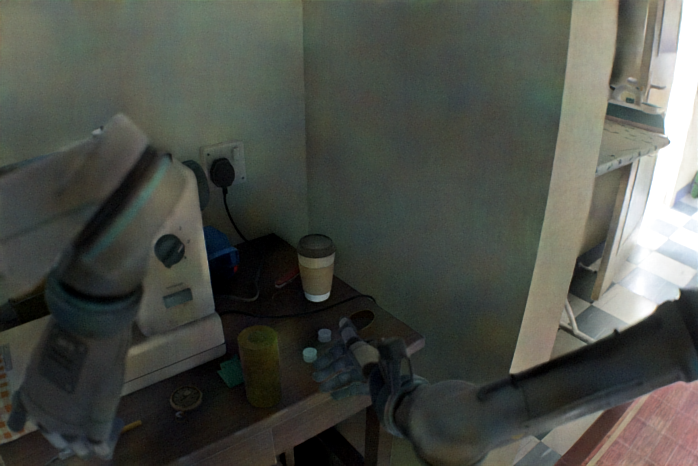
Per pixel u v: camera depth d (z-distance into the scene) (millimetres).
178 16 796
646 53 1579
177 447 570
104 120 795
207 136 933
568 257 749
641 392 333
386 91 820
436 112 744
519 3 559
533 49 568
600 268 2062
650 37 1542
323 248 801
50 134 745
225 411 628
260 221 1092
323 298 853
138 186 243
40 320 668
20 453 537
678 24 1936
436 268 856
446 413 408
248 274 940
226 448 594
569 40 523
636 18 1841
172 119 874
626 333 327
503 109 640
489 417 383
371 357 537
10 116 689
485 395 389
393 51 774
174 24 798
